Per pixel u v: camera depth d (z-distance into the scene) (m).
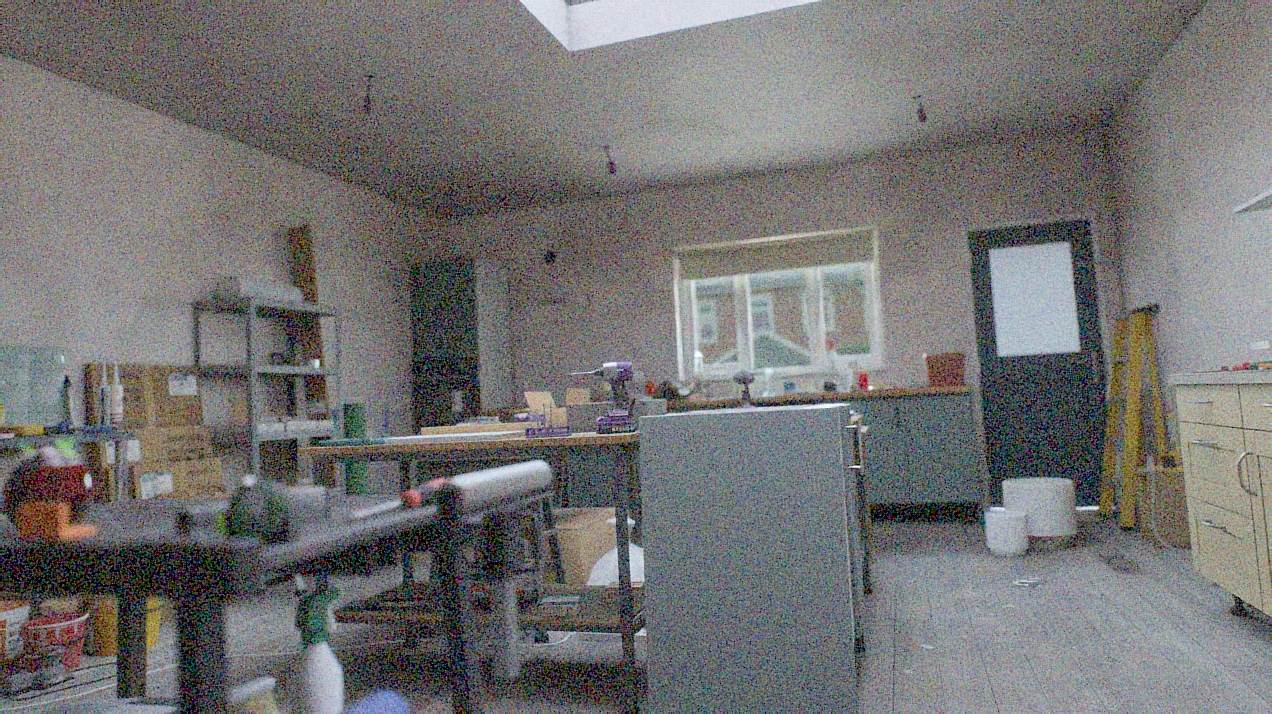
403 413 6.277
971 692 2.341
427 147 5.144
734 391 6.038
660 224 6.466
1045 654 2.630
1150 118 4.597
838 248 6.073
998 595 3.393
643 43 3.824
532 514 1.050
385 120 4.635
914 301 5.828
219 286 4.566
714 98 4.574
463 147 5.182
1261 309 3.404
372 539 0.937
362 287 5.905
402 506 1.108
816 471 2.177
